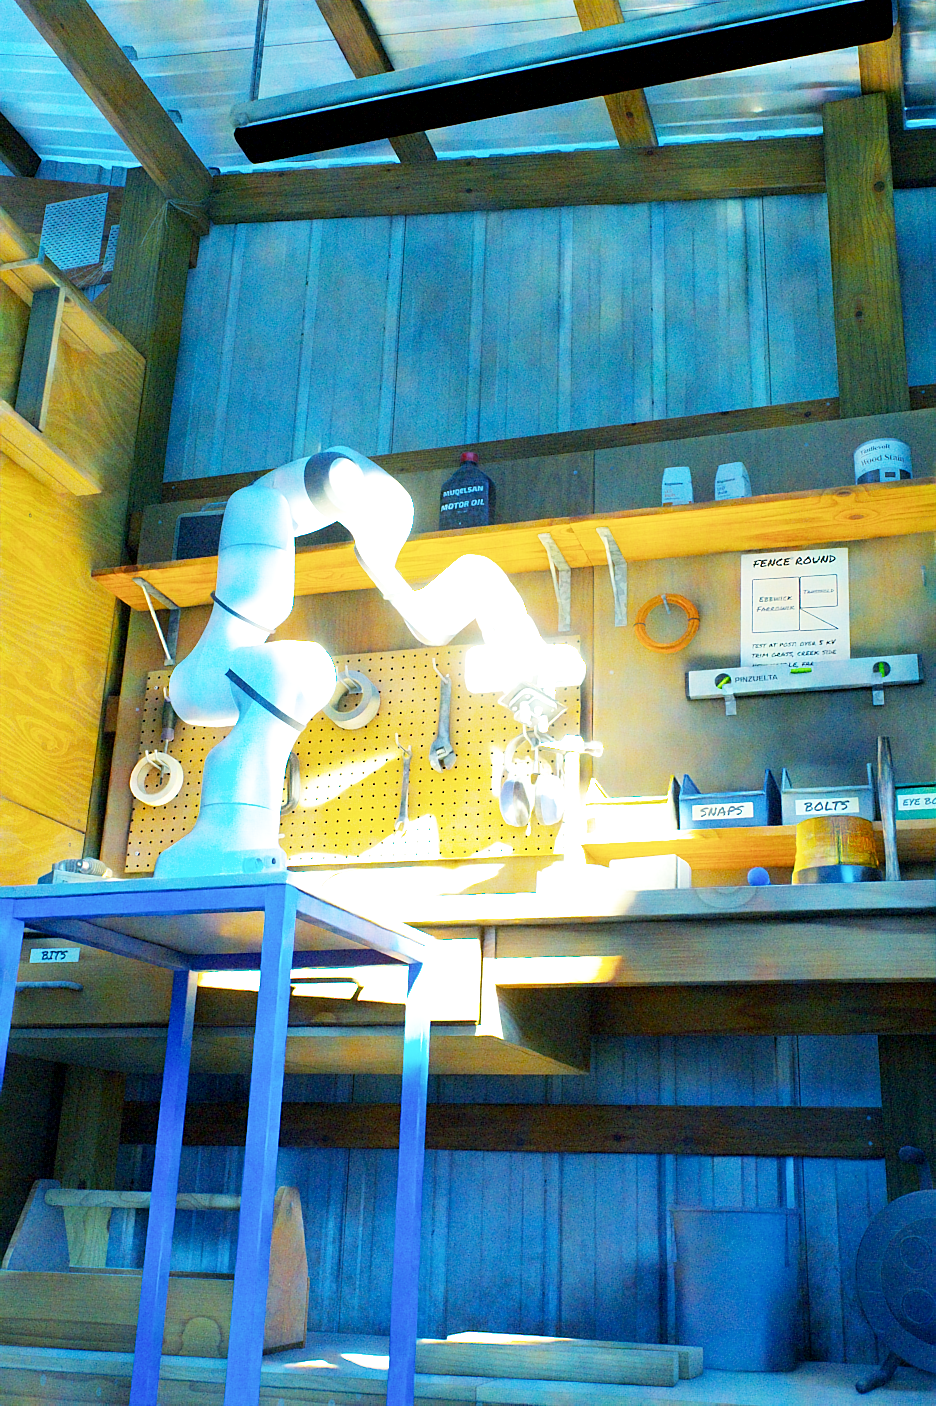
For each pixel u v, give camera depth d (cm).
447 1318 278.2
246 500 208.6
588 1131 278.1
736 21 246.6
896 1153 247.7
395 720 300.5
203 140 386.8
